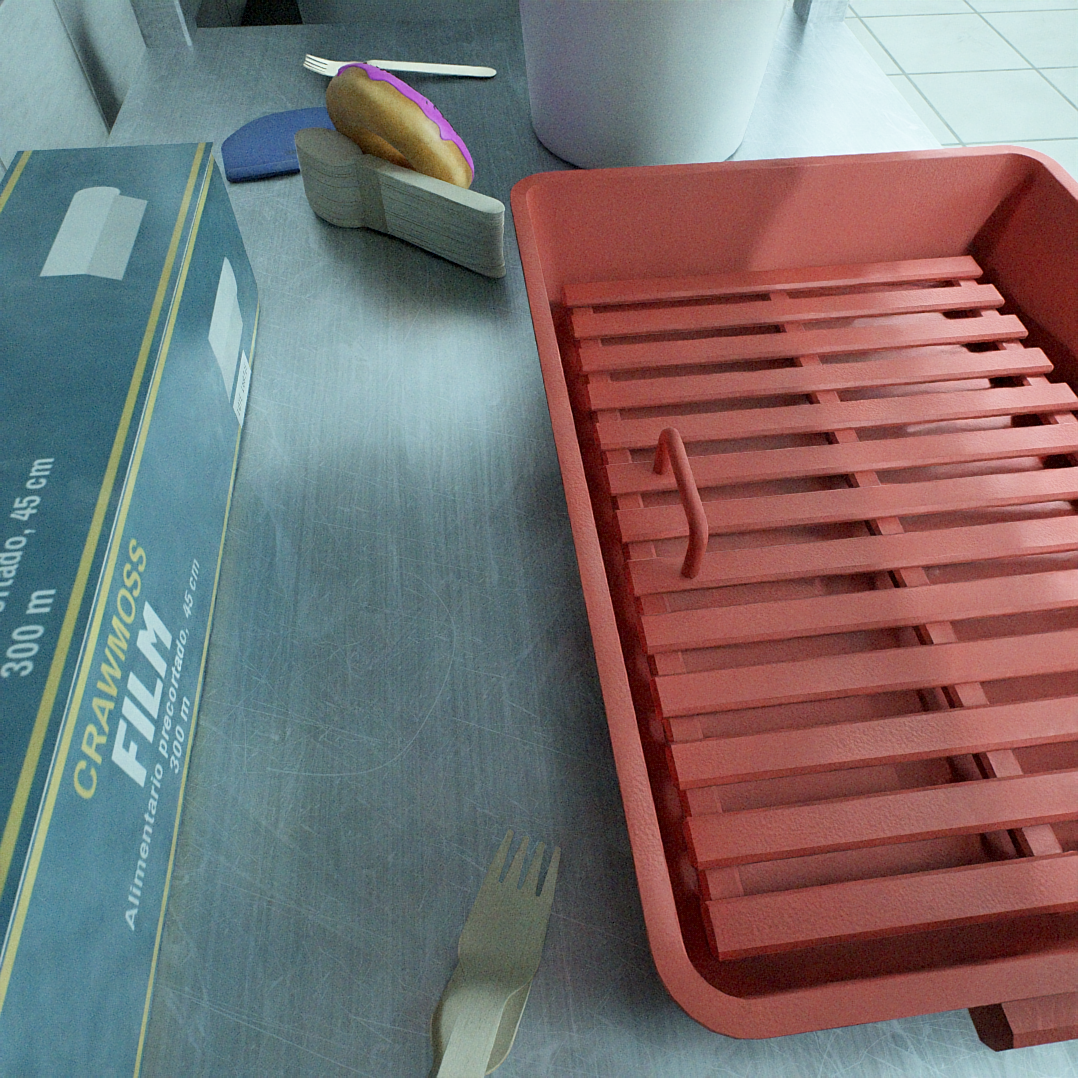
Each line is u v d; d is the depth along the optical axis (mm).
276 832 310
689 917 290
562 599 374
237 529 397
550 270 479
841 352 445
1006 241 486
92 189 396
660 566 354
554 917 293
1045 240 457
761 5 508
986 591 348
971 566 383
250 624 365
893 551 360
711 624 337
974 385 457
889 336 448
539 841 309
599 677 263
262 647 358
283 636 361
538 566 385
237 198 572
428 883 299
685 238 476
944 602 344
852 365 434
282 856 305
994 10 1319
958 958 280
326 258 530
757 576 352
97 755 249
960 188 475
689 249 482
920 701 341
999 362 436
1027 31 1272
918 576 359
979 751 307
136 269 358
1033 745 309
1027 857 284
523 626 365
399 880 300
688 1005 207
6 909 201
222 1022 272
